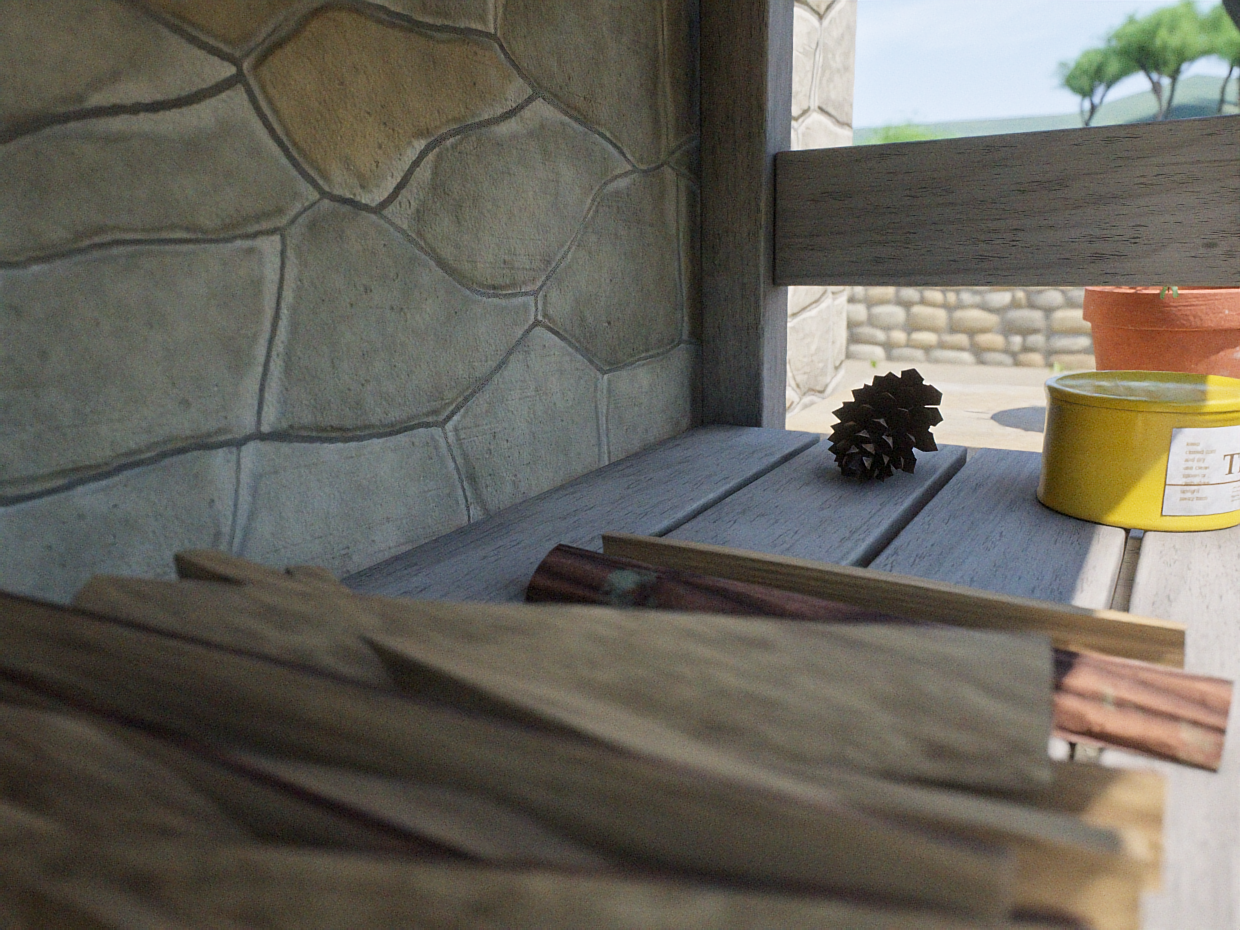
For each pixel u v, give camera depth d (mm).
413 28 428
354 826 147
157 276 336
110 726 179
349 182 405
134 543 339
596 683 190
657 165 628
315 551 410
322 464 408
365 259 417
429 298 454
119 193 321
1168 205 535
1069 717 264
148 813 165
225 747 180
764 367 668
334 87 393
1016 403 896
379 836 144
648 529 456
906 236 610
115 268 323
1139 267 548
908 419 516
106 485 328
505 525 468
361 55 404
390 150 423
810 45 834
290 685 172
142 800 166
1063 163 556
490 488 510
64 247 308
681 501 500
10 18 289
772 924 119
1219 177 520
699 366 714
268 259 374
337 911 128
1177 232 536
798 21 806
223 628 210
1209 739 249
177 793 166
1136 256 548
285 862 129
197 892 131
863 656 185
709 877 125
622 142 588
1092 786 175
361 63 404
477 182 475
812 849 127
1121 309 716
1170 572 384
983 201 582
